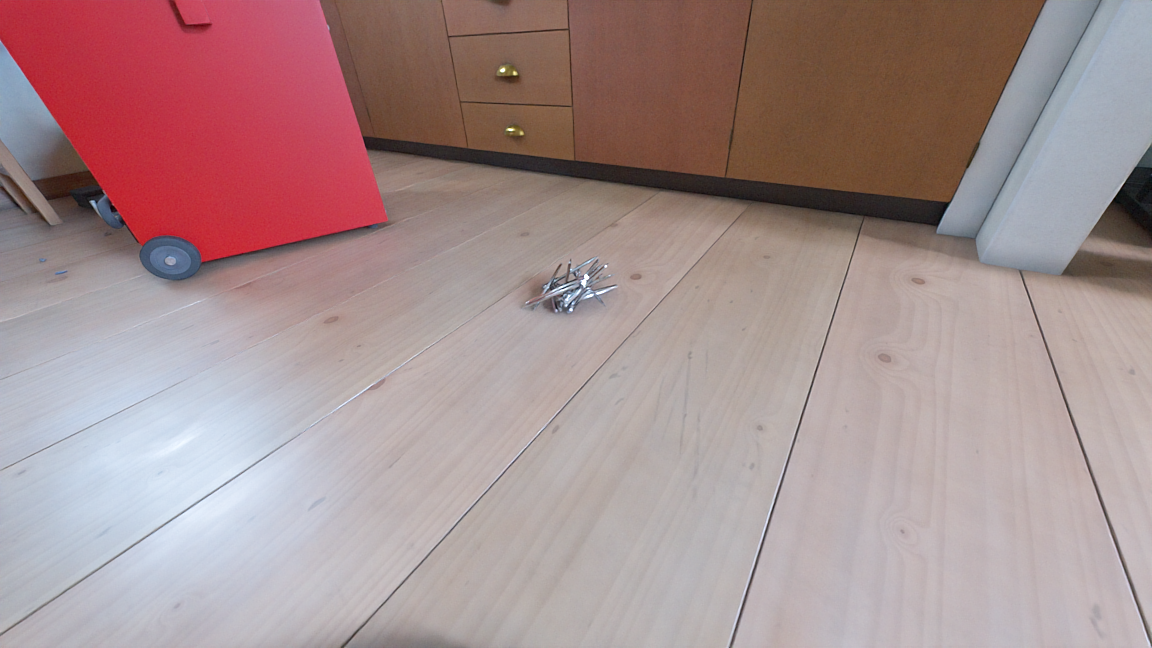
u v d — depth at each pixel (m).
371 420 0.590
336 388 0.648
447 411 0.597
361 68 1.784
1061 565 0.396
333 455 0.543
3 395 0.674
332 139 1.035
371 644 0.370
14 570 0.441
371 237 1.149
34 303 0.926
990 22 0.792
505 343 0.722
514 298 0.845
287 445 0.560
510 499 0.478
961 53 0.830
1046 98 0.803
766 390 0.600
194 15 0.809
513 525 0.453
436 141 1.752
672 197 1.298
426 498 0.485
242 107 0.926
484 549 0.433
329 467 0.527
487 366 0.674
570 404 0.596
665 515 0.454
